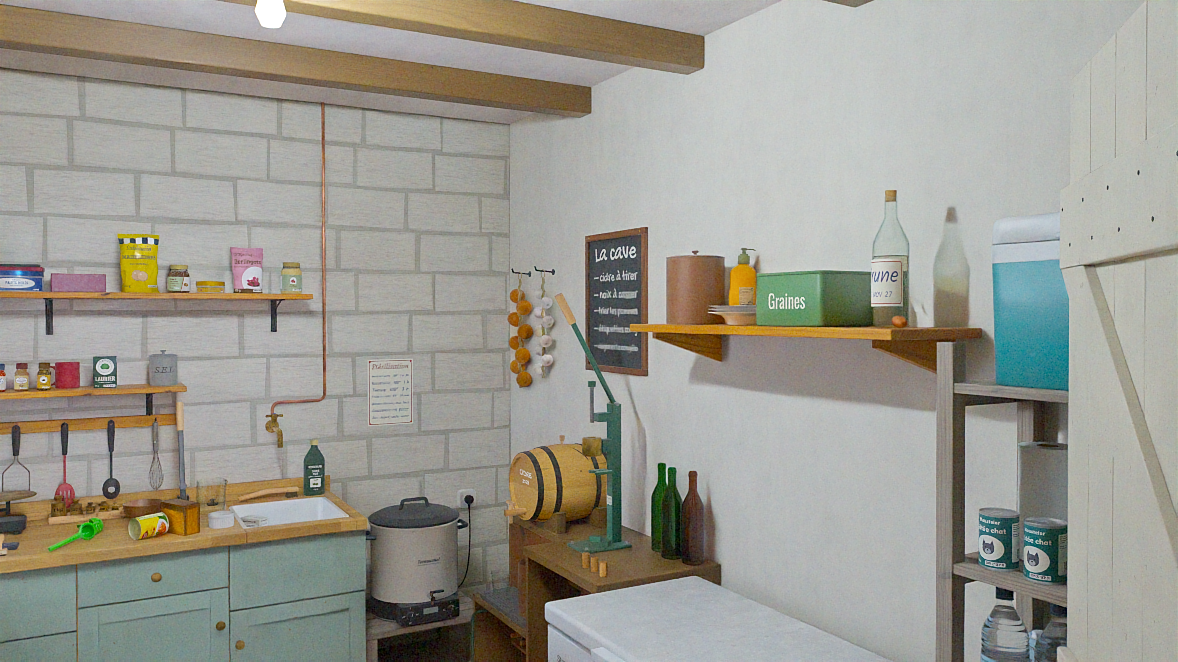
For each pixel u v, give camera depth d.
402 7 2.437
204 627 3.123
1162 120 1.021
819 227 2.489
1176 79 0.977
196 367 3.639
